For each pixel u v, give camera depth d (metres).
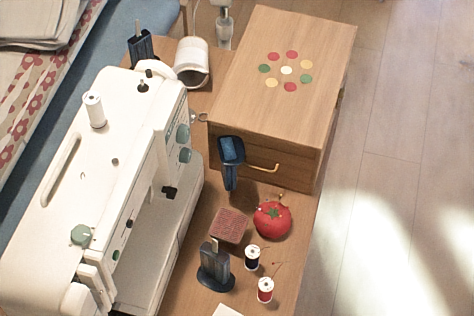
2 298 0.770
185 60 1.247
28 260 0.771
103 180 0.837
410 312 1.801
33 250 0.779
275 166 1.106
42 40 1.429
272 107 1.082
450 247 1.918
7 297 0.767
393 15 2.488
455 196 2.020
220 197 1.156
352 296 1.827
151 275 0.970
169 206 1.039
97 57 1.627
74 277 0.766
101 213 0.812
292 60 1.144
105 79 0.937
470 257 1.899
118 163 0.849
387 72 2.318
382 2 2.530
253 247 1.041
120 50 1.638
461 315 1.797
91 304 0.778
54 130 1.498
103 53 1.633
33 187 1.406
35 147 1.471
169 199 1.045
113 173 0.843
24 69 1.433
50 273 0.762
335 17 2.480
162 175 0.985
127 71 0.950
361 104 2.232
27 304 0.764
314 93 1.101
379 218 1.973
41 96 1.409
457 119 2.196
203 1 2.528
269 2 2.526
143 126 0.889
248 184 1.172
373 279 1.858
